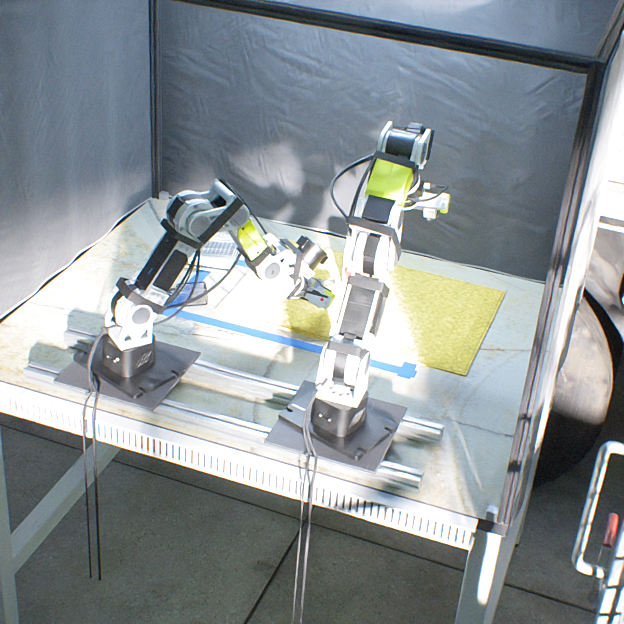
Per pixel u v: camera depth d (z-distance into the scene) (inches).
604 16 87.53
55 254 94.41
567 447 111.63
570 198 59.80
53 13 85.16
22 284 90.19
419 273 99.75
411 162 75.66
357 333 74.89
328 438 75.23
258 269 81.97
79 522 111.46
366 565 109.18
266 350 87.32
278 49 98.24
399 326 91.60
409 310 93.97
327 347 73.84
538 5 88.87
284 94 100.15
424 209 82.69
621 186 96.20
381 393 83.39
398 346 88.93
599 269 103.43
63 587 103.74
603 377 107.59
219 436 77.15
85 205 97.37
